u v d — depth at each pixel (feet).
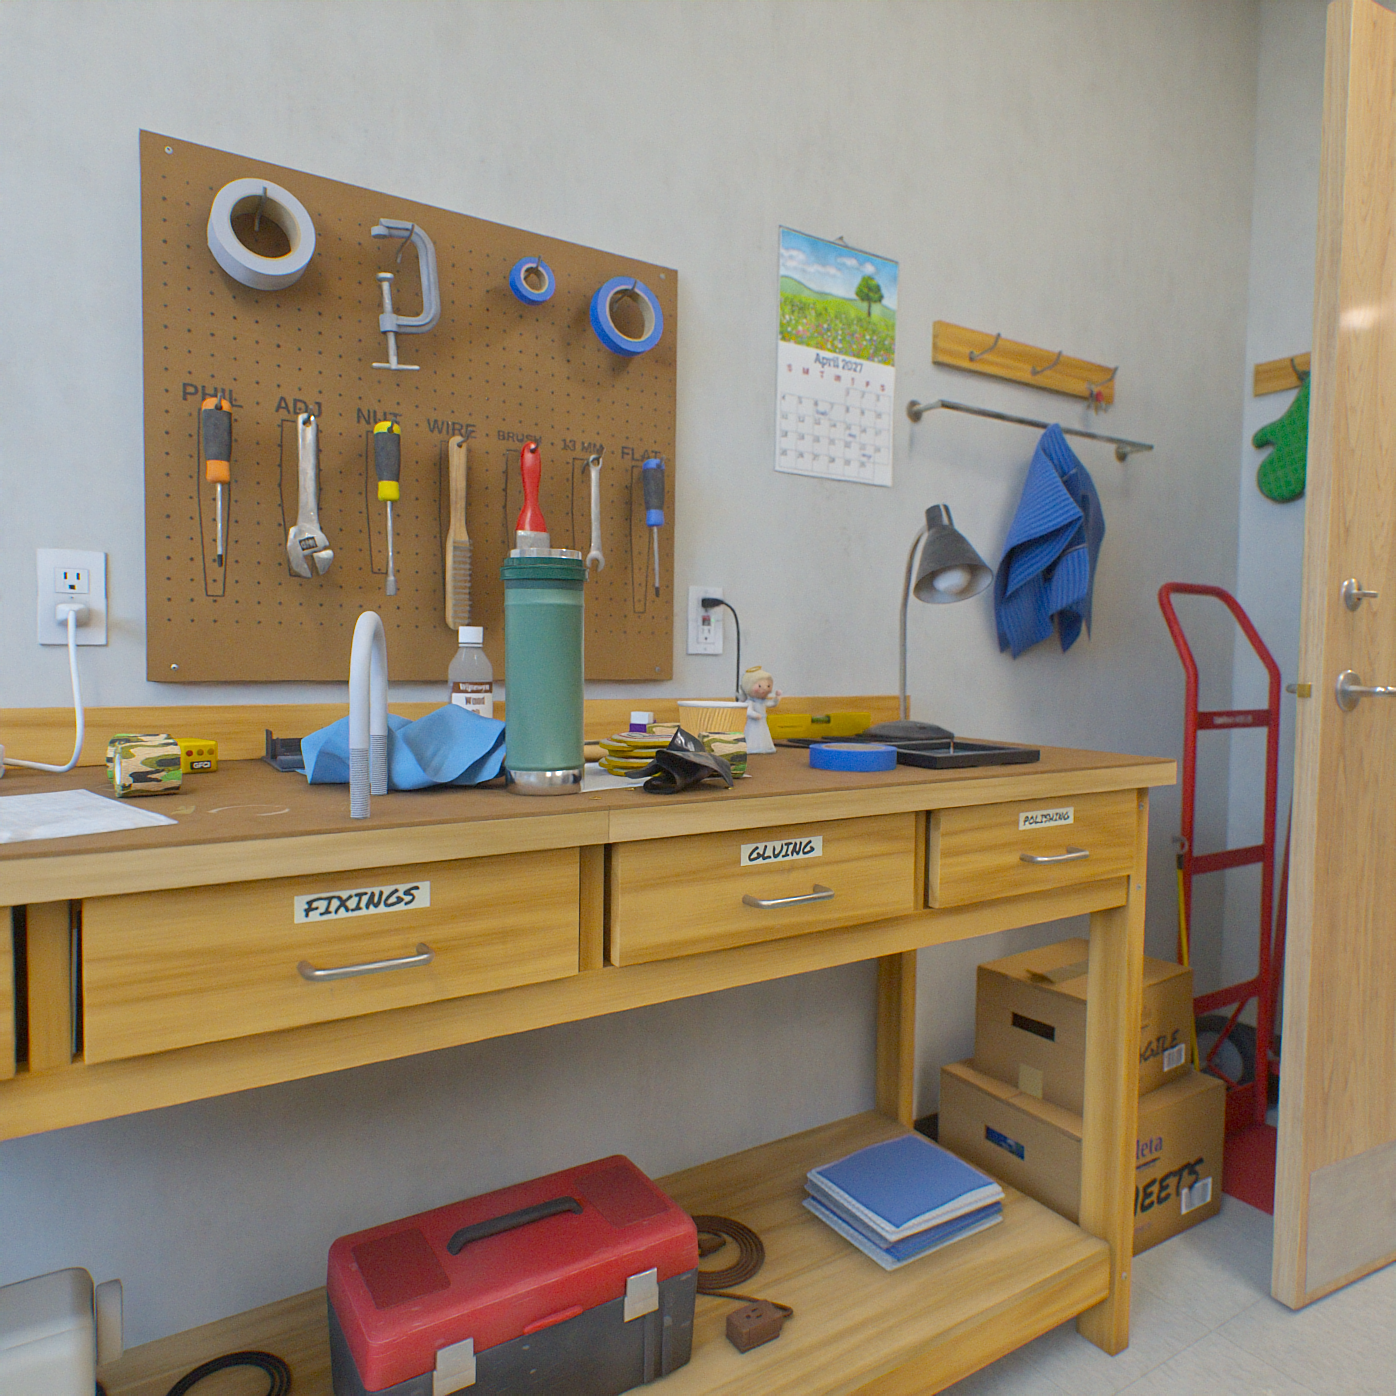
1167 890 7.972
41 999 2.332
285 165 4.158
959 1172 5.034
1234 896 8.376
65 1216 3.907
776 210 5.546
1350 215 4.844
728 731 3.870
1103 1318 4.808
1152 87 7.357
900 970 5.973
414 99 4.434
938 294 6.261
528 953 2.948
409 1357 3.277
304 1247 4.414
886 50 5.929
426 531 4.479
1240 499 8.279
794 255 5.601
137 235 3.880
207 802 2.945
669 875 3.206
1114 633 7.426
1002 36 6.464
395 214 4.337
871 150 5.903
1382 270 4.994
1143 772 4.504
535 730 3.155
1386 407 5.071
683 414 5.279
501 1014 2.970
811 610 5.822
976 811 3.992
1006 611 6.579
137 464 3.917
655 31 5.077
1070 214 6.919
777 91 5.510
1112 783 4.381
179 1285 4.144
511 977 2.922
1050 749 5.052
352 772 2.693
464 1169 4.810
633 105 5.029
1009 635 6.633
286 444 4.140
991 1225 4.893
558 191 4.830
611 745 3.676
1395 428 5.119
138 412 3.911
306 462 4.047
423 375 4.438
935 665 6.407
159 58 3.891
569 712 3.192
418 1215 3.915
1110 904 4.606
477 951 2.860
